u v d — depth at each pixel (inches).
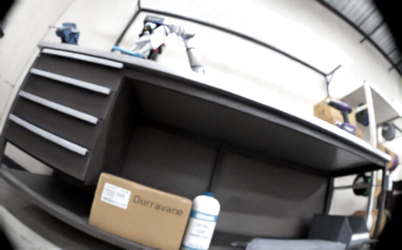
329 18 99.48
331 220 39.37
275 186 55.75
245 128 42.90
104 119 27.65
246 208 52.69
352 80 82.82
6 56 44.49
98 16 69.95
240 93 30.42
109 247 32.80
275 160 57.33
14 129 24.20
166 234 25.13
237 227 50.69
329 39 89.67
